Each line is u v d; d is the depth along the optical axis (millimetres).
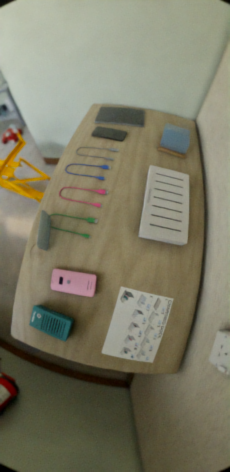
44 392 588
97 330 420
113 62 457
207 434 98
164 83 537
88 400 632
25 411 351
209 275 443
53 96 686
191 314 434
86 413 497
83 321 426
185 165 578
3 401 294
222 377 206
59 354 391
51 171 1420
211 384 224
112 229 501
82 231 498
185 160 586
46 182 1385
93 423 418
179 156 584
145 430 320
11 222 1276
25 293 441
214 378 228
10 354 851
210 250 472
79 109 799
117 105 689
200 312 430
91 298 445
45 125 944
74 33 265
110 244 489
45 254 476
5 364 694
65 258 475
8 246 1217
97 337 414
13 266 1174
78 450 183
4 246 1216
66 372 901
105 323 426
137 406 554
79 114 841
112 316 432
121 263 474
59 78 555
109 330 420
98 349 403
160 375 512
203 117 590
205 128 576
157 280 462
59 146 1185
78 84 607
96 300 444
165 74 480
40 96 674
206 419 146
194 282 461
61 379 798
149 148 596
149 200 481
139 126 632
